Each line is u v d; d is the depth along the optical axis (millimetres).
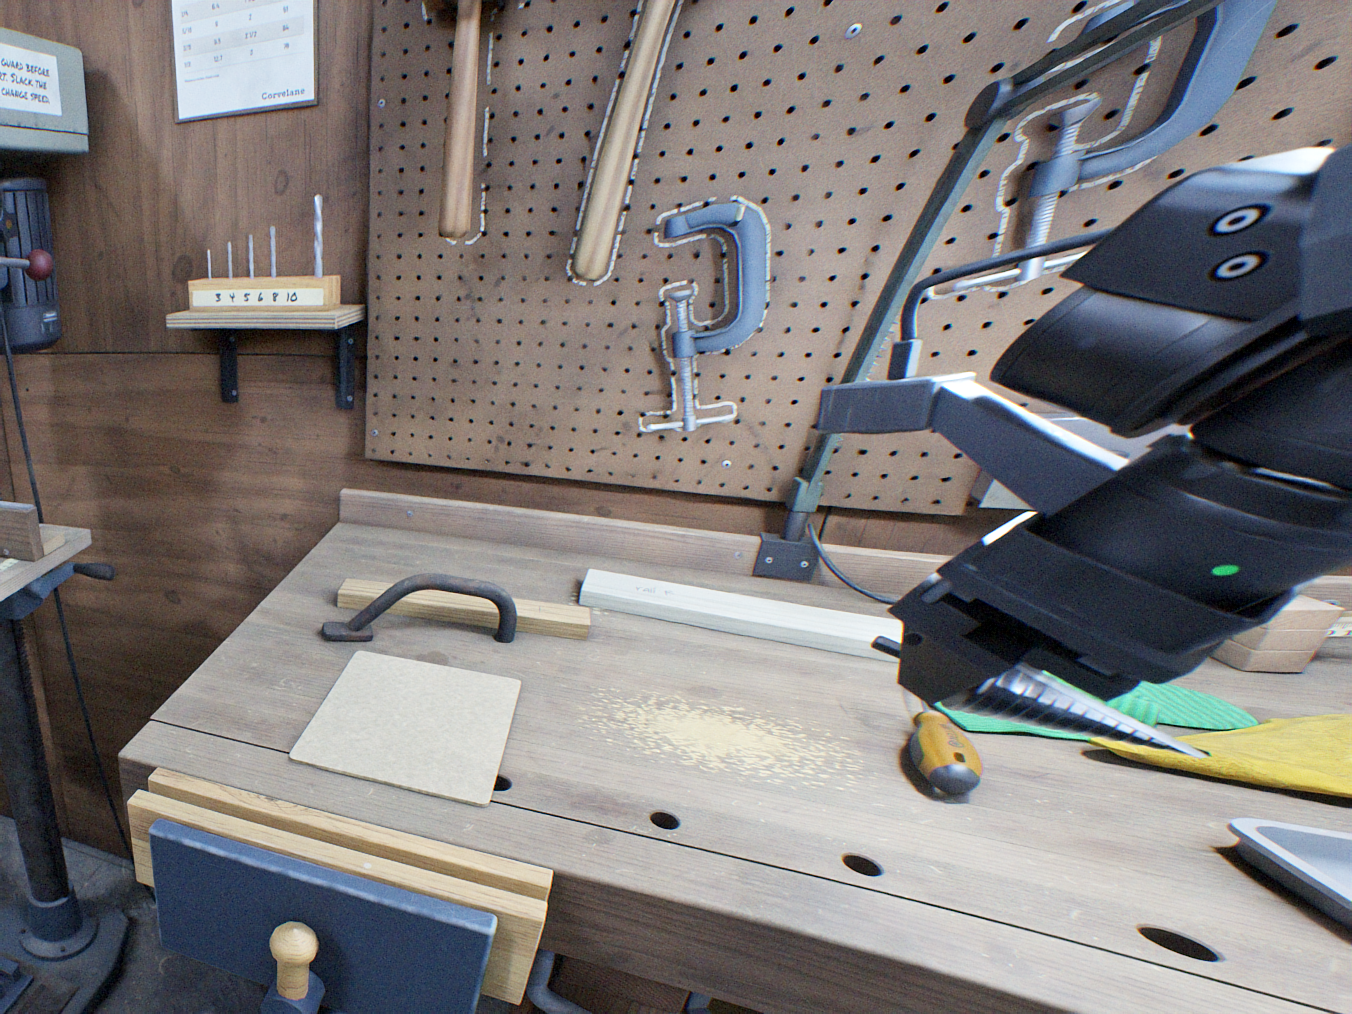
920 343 344
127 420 1258
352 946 524
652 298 822
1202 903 440
